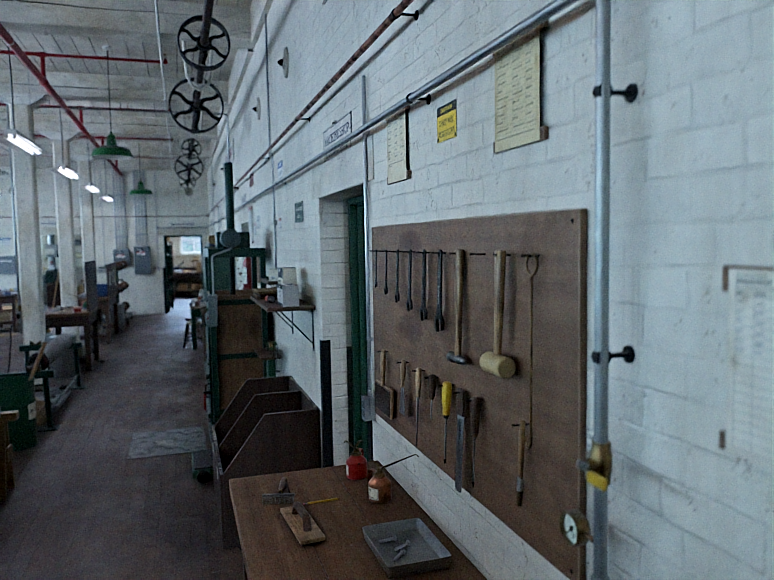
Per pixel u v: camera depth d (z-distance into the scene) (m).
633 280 1.193
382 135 2.602
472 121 1.810
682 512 1.097
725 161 0.982
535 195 1.507
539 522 1.508
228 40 5.117
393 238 2.454
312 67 3.849
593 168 1.294
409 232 2.281
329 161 3.494
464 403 1.842
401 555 1.967
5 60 7.870
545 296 1.444
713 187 1.006
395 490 2.491
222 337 5.807
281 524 2.209
